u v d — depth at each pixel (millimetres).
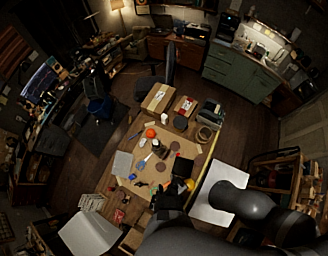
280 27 569
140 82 1376
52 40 735
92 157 1526
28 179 889
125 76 2079
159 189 333
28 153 1044
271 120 1655
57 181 1362
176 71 2068
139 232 454
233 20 800
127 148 693
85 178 1409
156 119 755
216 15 1016
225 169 718
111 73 2015
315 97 684
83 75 1321
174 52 804
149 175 634
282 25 521
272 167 1354
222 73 1581
